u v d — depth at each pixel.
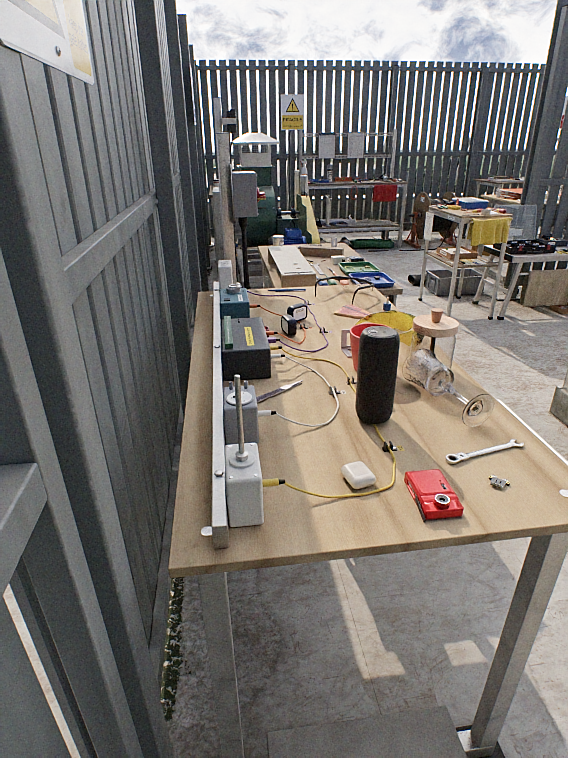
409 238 6.876
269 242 3.604
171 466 1.762
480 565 1.598
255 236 3.865
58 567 0.442
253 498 0.653
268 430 0.901
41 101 0.658
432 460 0.810
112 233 0.916
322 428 0.905
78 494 0.488
